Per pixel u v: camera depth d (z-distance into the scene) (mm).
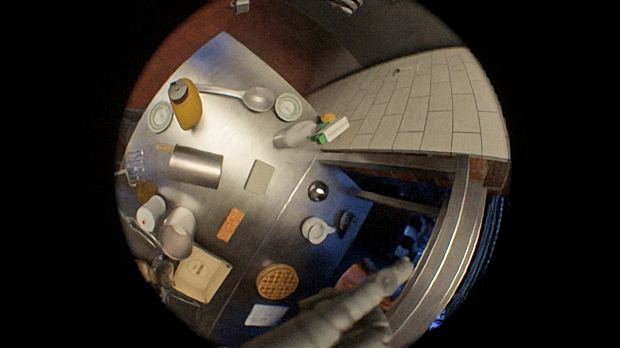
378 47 640
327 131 297
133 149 249
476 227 150
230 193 457
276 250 560
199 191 402
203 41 906
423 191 3789
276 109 484
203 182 338
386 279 70
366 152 460
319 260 683
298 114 531
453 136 249
